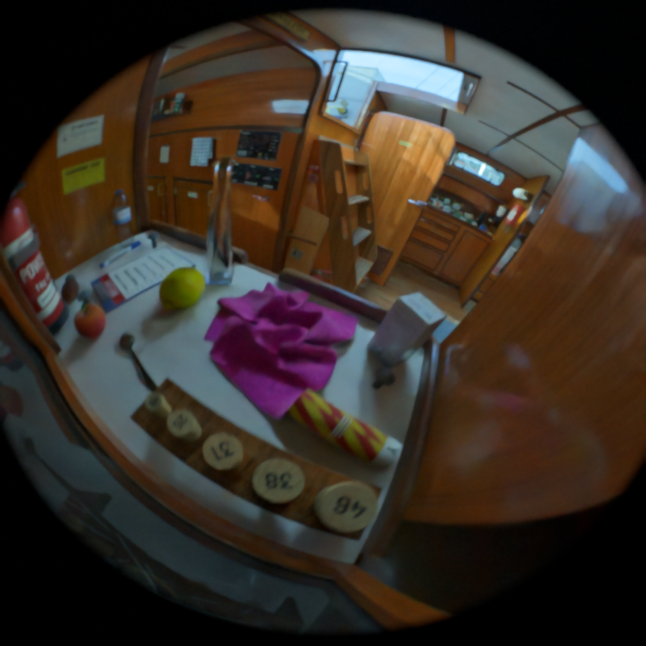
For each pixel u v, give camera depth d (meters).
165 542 0.089
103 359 0.233
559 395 0.106
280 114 0.792
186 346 0.301
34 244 0.115
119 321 0.288
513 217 1.654
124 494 0.109
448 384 0.301
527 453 0.104
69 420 0.126
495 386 0.194
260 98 0.729
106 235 0.389
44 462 0.070
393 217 1.766
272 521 0.165
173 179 1.271
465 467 0.159
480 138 1.243
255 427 0.247
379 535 0.154
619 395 0.053
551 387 0.118
